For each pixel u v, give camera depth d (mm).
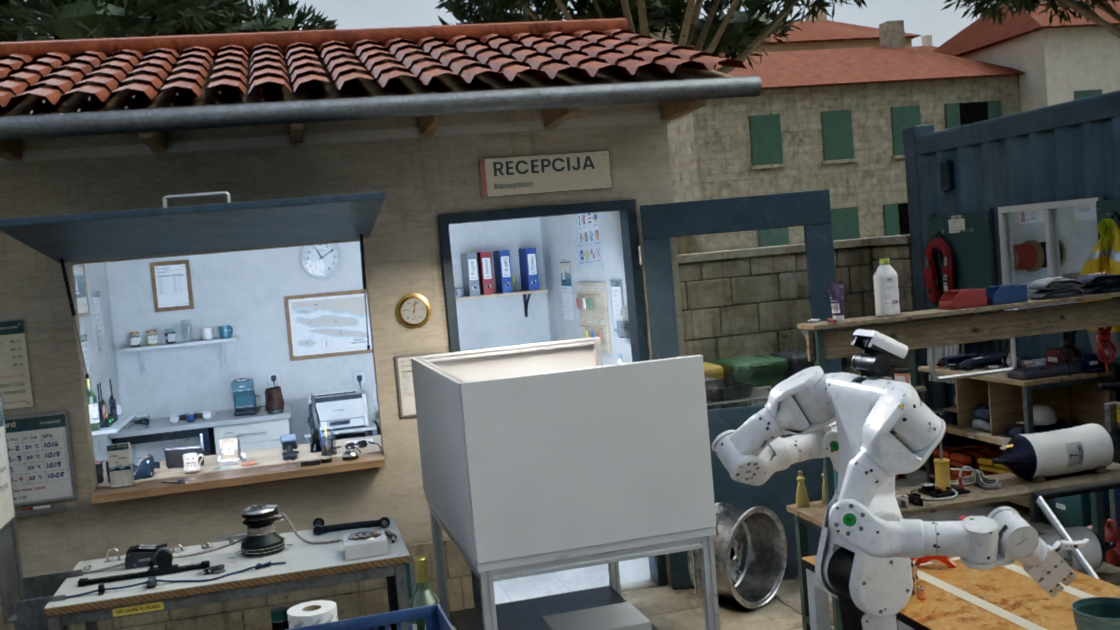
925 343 4728
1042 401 7057
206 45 6679
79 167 5304
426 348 5724
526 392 3876
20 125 4642
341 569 3819
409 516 5738
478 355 5137
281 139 5515
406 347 5700
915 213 8680
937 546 2464
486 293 8238
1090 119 6717
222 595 3738
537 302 8635
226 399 8124
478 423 3837
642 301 5956
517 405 3869
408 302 5665
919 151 8543
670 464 4021
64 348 5321
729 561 5389
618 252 6675
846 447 2784
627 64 5518
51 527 5340
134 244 4947
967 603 2988
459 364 5147
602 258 7030
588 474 3944
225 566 3930
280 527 5589
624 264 6066
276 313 8182
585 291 7445
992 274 7752
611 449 3962
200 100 5199
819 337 4580
